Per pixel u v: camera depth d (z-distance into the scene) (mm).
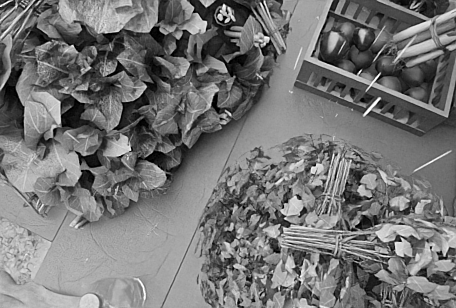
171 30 704
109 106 705
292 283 475
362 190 580
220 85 784
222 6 743
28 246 877
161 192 810
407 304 498
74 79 647
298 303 468
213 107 854
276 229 576
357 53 923
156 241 864
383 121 955
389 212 539
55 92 656
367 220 638
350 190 605
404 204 510
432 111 826
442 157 930
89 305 570
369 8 1036
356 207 600
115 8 603
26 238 882
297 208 575
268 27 856
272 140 938
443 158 929
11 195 891
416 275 440
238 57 865
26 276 856
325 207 561
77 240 863
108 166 745
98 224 874
